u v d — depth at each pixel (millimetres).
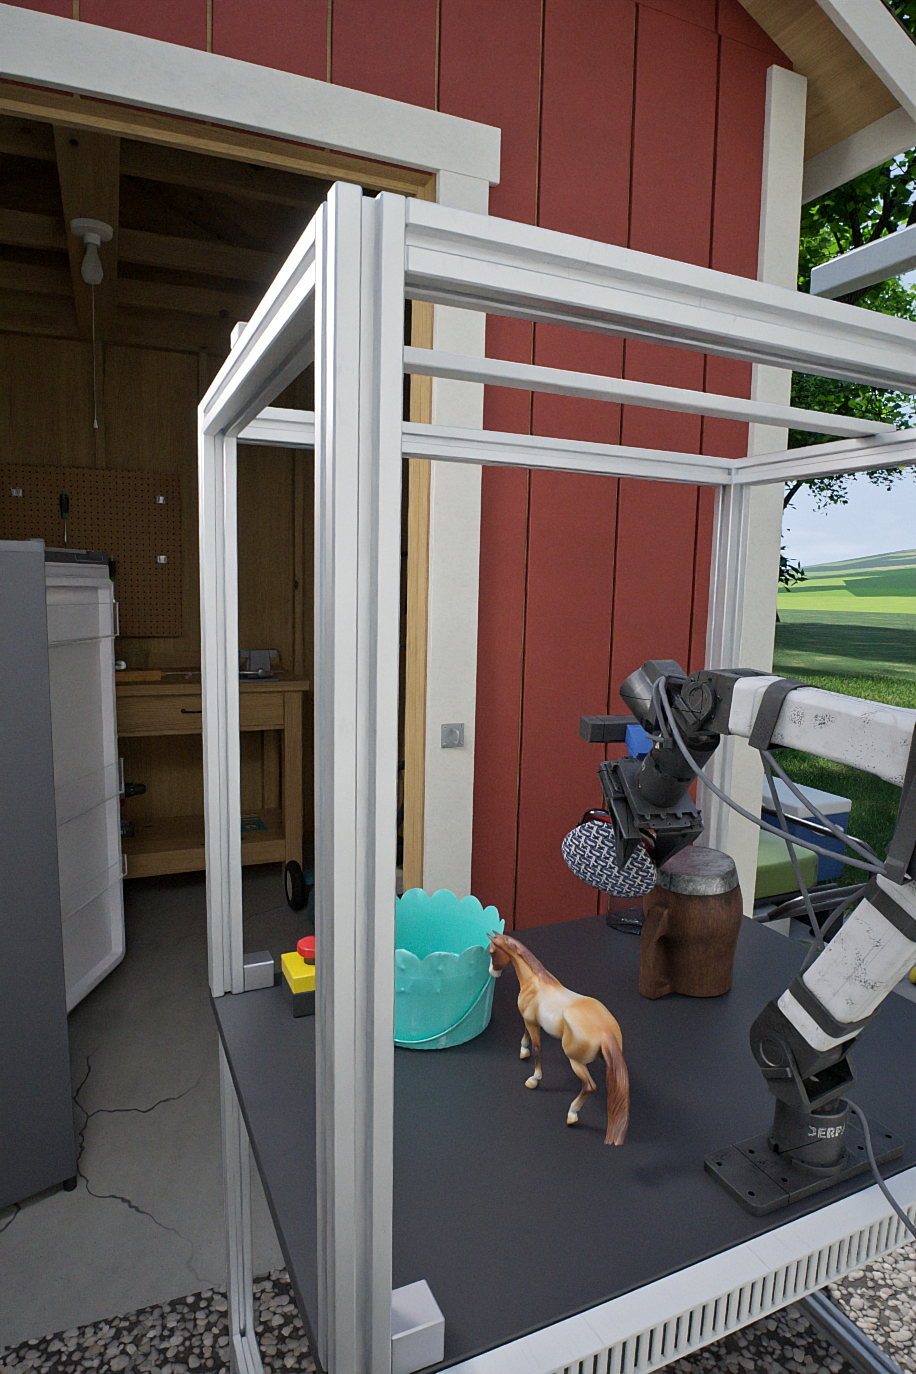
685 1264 614
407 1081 843
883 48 1386
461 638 1393
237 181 2016
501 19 1296
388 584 441
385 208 413
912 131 1503
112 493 3283
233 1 1135
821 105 1599
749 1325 1326
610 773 921
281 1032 931
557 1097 821
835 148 1669
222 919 996
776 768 699
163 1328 1299
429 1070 864
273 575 3671
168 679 3048
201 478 928
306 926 2903
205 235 3368
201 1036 2176
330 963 458
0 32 1014
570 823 1556
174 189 3140
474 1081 846
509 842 1506
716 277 505
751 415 925
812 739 683
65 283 2792
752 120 1517
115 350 3291
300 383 3549
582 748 1544
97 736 2310
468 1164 721
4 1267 1404
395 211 415
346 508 425
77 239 2239
